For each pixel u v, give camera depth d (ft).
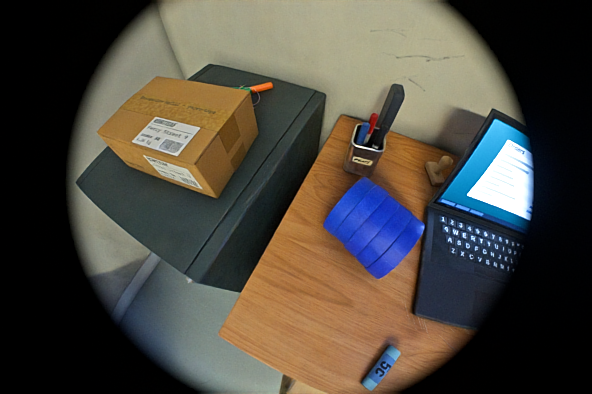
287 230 1.324
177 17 1.854
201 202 1.206
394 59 1.400
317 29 1.469
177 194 1.232
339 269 1.200
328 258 1.234
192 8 1.710
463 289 1.073
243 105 1.186
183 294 3.166
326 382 0.889
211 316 3.013
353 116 1.969
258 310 1.075
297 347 0.981
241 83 1.870
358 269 1.200
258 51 1.844
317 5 1.327
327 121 2.165
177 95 1.196
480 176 1.116
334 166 1.608
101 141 1.920
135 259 2.930
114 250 2.508
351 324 1.041
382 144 1.364
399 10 1.136
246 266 1.593
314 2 1.317
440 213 1.342
